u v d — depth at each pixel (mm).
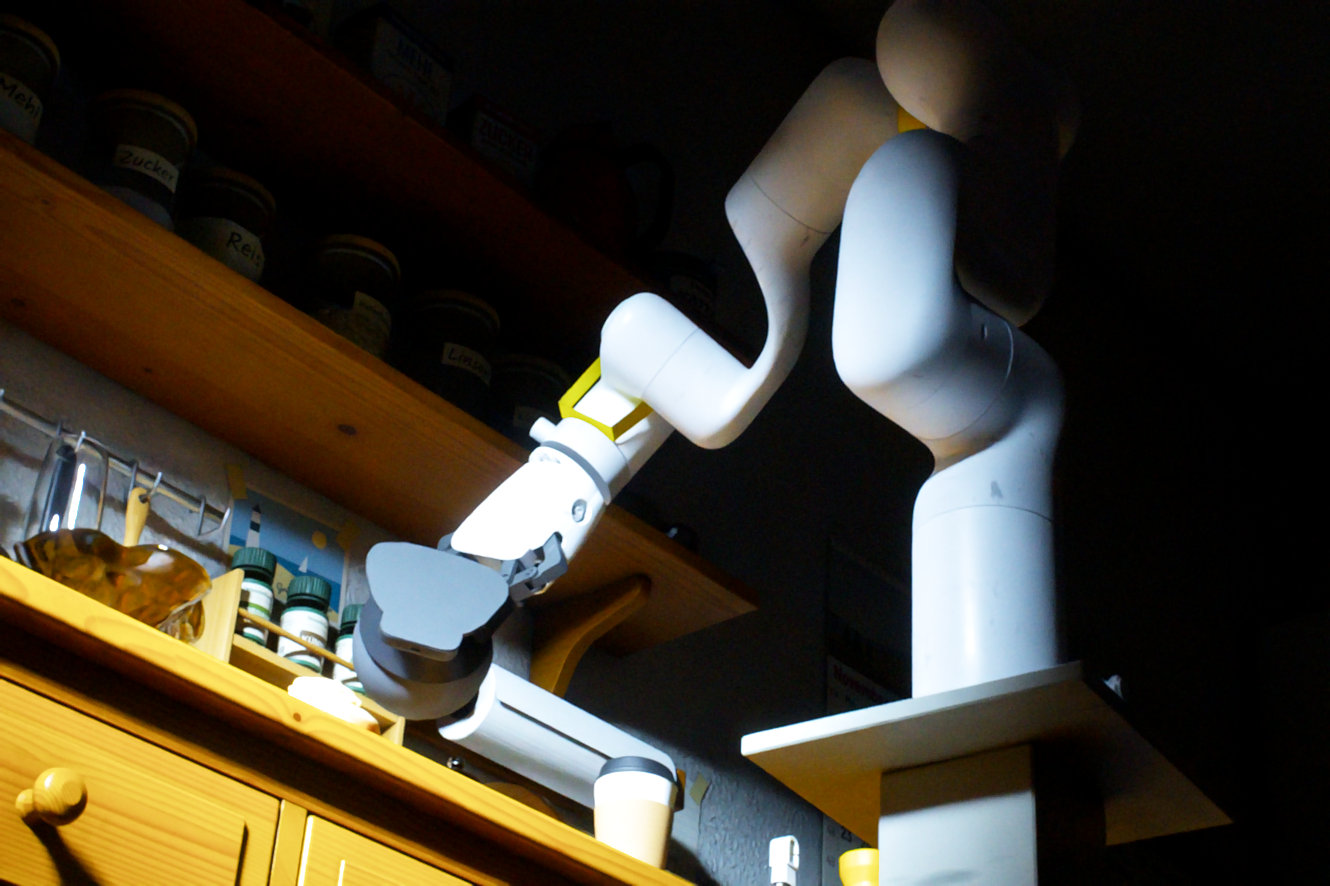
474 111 2364
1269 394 3995
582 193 2432
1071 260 3649
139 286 1921
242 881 1404
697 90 2959
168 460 2072
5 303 1954
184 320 1960
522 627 2366
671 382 1835
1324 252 3646
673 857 2429
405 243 2336
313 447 2126
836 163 1748
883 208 1469
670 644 2545
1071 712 1261
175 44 2097
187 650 1399
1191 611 3573
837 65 1749
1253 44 3249
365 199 2278
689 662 2561
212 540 2081
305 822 1465
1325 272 3690
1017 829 1273
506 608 1796
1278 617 3816
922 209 1449
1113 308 3711
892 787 1334
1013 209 1500
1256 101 3351
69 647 1358
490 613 1754
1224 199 3547
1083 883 1305
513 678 2141
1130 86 3339
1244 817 3484
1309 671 3575
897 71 1639
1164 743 1305
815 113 1746
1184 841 3313
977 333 1429
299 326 1964
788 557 2776
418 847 1528
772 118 3081
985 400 1442
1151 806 1362
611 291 2387
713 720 2560
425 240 2330
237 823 1411
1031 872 1255
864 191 1493
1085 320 3618
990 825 1284
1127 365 3683
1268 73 3299
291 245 2286
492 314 2227
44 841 1301
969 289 1509
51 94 2106
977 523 1398
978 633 1358
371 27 2265
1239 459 3902
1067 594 3283
